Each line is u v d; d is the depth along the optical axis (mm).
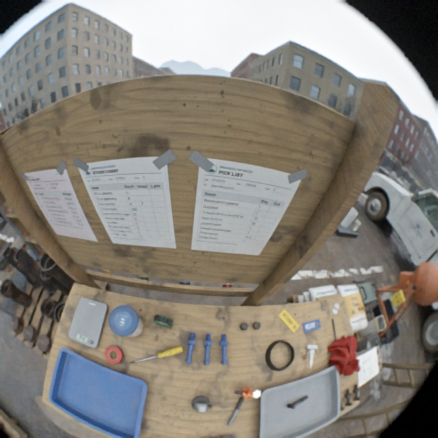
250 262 508
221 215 368
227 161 270
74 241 507
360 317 867
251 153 253
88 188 328
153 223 404
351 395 230
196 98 192
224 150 255
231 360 502
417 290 497
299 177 271
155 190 329
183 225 402
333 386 311
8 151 217
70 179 308
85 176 303
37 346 822
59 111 184
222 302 1500
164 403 369
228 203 341
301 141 217
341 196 235
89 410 279
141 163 282
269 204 331
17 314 960
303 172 261
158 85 176
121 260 566
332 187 261
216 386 427
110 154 267
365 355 446
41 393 540
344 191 225
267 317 625
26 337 805
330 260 1842
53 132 215
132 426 272
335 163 229
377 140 121
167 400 379
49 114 183
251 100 184
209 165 279
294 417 270
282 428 244
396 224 1777
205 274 587
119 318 503
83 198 352
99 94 177
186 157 271
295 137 215
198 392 409
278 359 484
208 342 529
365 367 385
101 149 258
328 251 1960
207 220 383
